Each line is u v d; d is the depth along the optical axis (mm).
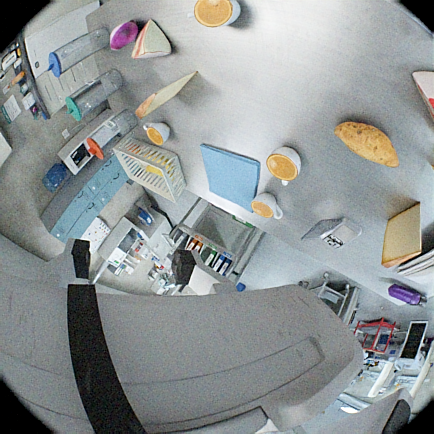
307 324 83
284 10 137
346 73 178
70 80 1046
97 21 214
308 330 79
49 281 56
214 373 51
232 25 195
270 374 55
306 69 211
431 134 139
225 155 473
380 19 63
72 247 83
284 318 84
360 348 62
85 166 2254
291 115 298
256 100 310
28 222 1665
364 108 204
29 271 1428
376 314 2696
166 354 51
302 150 347
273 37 189
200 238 1743
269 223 635
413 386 1151
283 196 491
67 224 2043
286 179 374
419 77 86
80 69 1060
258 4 143
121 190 3409
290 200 487
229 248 2229
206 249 1862
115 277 4412
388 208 306
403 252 233
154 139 512
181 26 221
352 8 77
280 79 251
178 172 685
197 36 235
